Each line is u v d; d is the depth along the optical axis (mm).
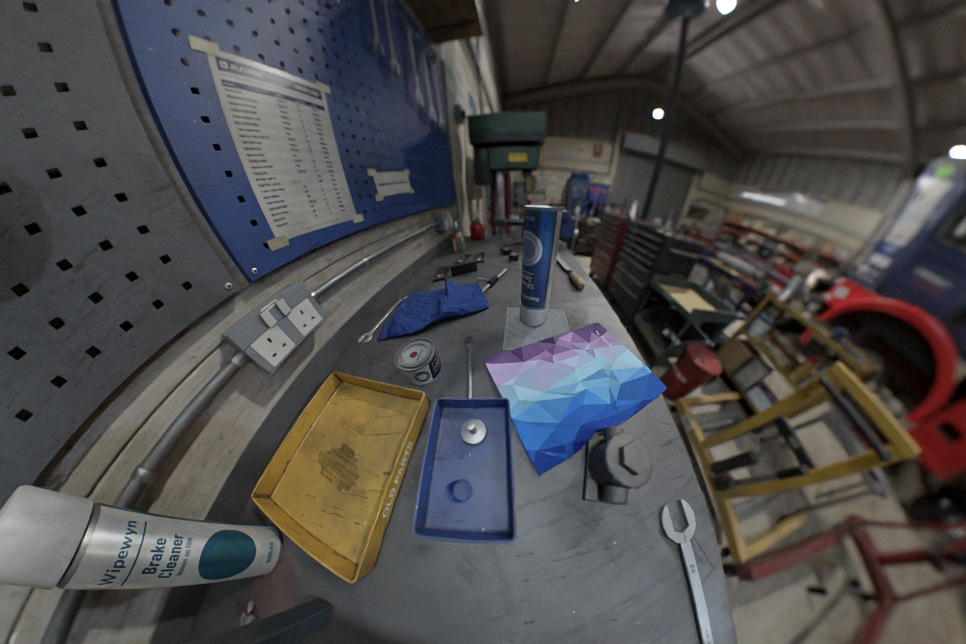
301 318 222
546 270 295
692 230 3318
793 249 2038
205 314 98
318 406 231
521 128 759
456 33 294
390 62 206
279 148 124
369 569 96
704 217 4660
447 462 197
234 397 133
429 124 505
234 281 123
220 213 87
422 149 513
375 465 187
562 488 173
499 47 1557
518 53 1757
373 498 157
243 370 149
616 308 1984
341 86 158
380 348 357
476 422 223
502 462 197
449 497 153
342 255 329
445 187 782
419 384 283
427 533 126
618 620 63
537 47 1614
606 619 66
